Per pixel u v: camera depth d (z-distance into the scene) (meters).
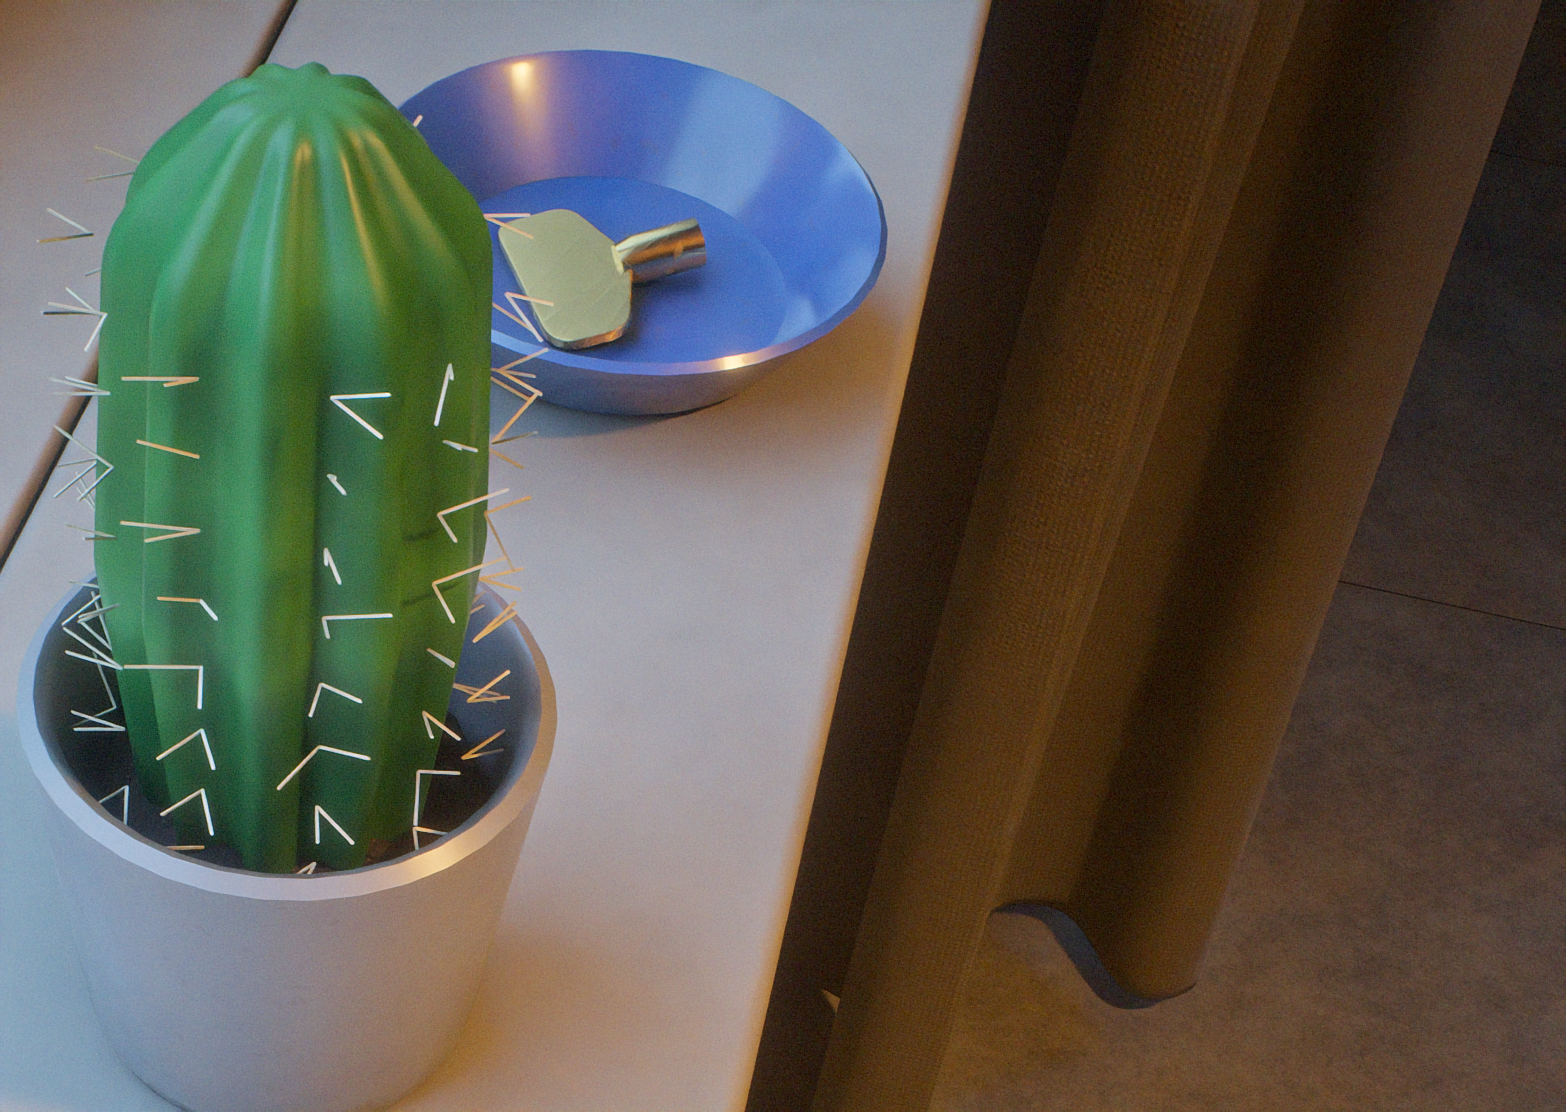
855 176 0.575
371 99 0.330
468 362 0.345
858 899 1.620
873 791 1.555
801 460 0.557
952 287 1.304
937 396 1.349
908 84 0.643
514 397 0.561
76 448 0.539
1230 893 1.803
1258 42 1.175
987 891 1.376
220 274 0.329
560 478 0.547
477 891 0.404
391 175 0.329
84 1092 0.444
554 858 0.484
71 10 0.631
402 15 0.642
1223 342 1.406
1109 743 1.628
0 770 0.485
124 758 0.423
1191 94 1.043
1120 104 1.062
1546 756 1.910
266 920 0.387
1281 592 1.446
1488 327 2.211
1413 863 1.834
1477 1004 1.762
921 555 1.422
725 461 0.554
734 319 0.575
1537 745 1.916
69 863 0.402
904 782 1.370
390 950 0.401
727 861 0.487
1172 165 1.066
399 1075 0.437
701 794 0.497
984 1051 1.702
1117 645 1.573
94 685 0.423
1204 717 1.532
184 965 0.402
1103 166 1.082
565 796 0.494
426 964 0.410
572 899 0.479
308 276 0.328
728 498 0.547
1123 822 1.648
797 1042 1.693
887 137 0.629
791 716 0.511
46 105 0.608
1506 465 2.104
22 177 0.591
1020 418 1.182
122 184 0.593
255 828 0.396
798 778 0.502
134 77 0.617
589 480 0.547
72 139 0.601
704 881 0.484
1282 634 1.469
